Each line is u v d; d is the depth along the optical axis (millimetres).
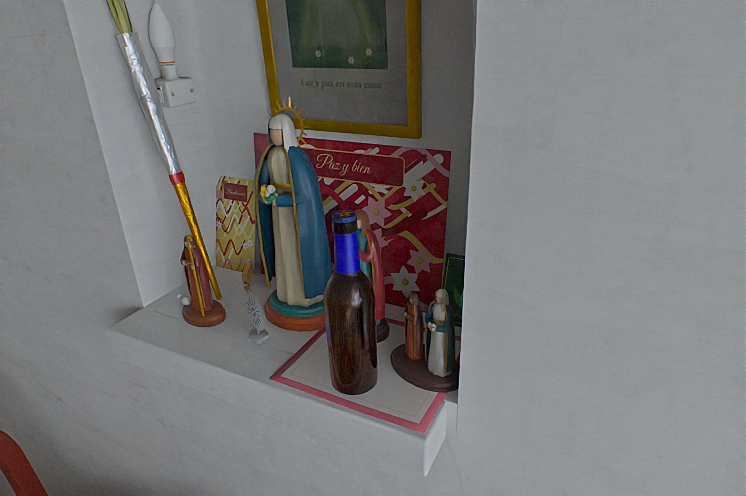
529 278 493
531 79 421
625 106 398
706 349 444
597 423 523
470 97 649
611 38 384
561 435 549
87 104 686
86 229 805
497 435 590
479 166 471
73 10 641
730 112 369
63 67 678
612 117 405
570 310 487
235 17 760
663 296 443
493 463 610
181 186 760
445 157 695
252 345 716
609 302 467
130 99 734
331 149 772
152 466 1037
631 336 470
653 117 393
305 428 635
